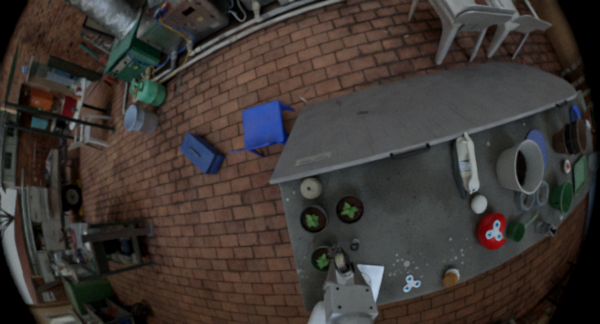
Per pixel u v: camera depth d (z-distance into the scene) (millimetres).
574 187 353
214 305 1855
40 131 1731
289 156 979
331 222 821
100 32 2115
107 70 2230
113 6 1664
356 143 860
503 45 1182
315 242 832
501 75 919
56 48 1970
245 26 2030
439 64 1423
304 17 1859
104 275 1480
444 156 704
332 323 319
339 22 1740
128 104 2705
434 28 1448
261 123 1551
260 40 1983
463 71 1229
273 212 1752
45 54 1841
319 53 1769
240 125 1936
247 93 1954
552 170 469
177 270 2051
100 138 3018
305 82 1781
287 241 1689
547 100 475
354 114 1168
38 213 1972
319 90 1735
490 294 1033
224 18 2045
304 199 865
